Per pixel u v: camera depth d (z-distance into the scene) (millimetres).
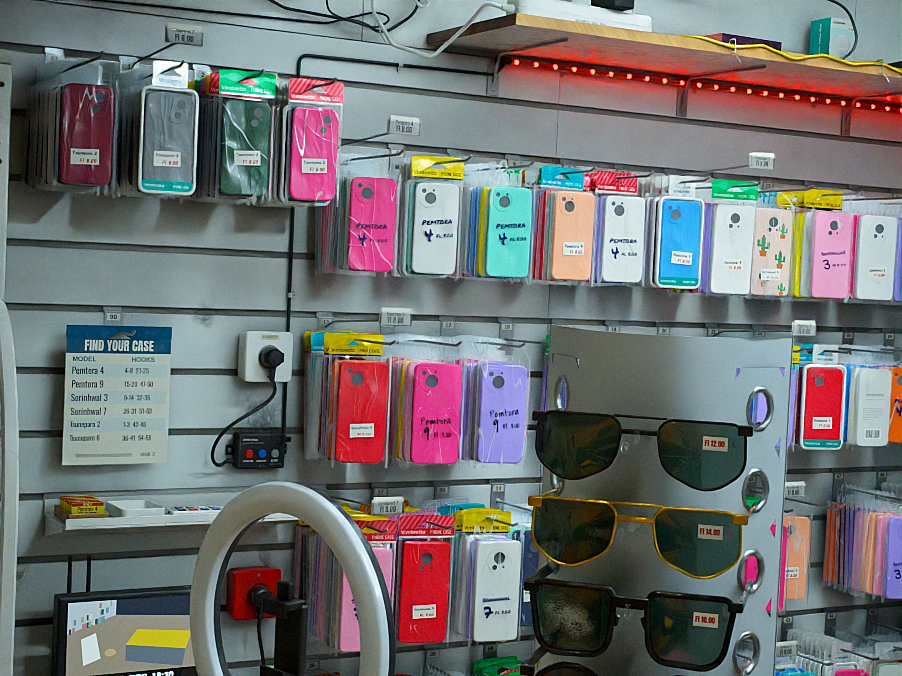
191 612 1457
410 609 2529
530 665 1030
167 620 2403
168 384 2442
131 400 2414
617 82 2882
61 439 2405
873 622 3288
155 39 2439
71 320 2401
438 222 2531
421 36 2688
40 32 2349
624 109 2893
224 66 2499
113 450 2405
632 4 2569
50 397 2392
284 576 2608
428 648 2763
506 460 2566
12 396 1960
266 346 2521
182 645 2418
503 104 2763
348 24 2617
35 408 2382
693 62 2765
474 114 2734
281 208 2563
